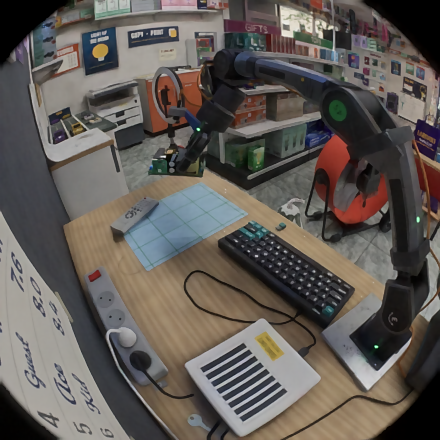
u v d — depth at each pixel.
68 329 0.218
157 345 0.386
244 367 0.306
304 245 0.554
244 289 0.474
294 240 0.568
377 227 1.638
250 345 0.335
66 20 1.648
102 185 1.118
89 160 1.007
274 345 0.330
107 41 2.335
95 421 0.114
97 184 1.097
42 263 0.266
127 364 0.325
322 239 1.587
